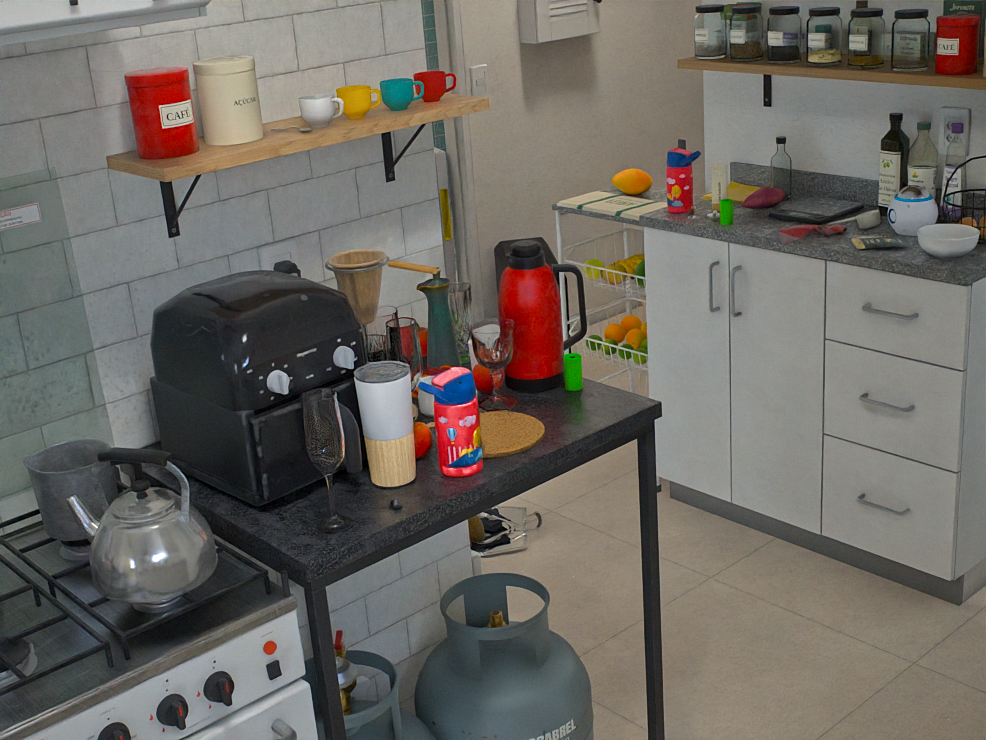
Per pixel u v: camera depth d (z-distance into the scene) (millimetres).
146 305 2260
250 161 2106
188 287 2308
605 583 3506
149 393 2302
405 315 2659
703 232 3435
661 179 5621
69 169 2113
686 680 3060
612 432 2258
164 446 2190
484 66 4798
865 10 3134
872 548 3334
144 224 2224
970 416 3056
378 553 1967
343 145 2464
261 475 1991
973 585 3295
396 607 2821
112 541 1795
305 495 2078
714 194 3554
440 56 4789
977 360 3018
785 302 3314
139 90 2045
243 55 2177
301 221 2438
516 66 4921
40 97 2054
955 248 2942
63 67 2069
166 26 2171
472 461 2088
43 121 2066
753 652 3147
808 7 3485
